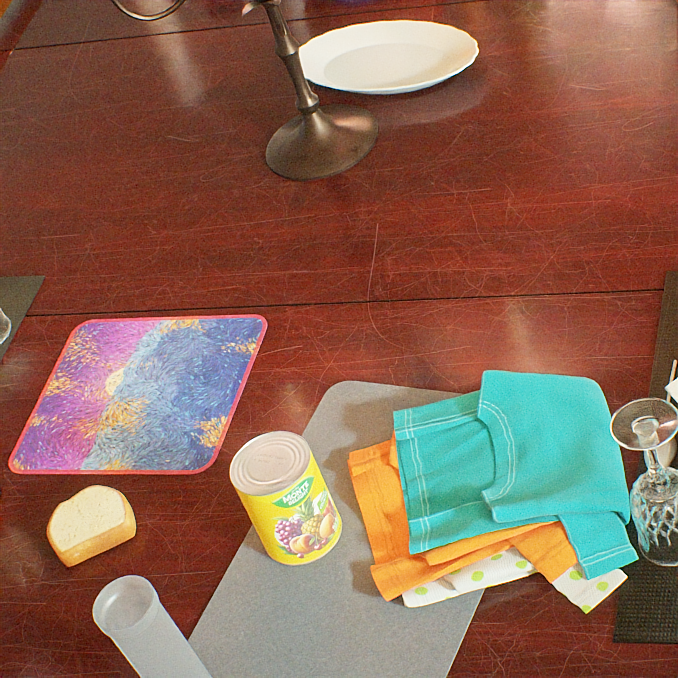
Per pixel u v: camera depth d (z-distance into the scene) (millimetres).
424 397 1695
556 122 1958
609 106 1952
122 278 1975
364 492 1609
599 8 2098
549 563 1486
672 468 1542
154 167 2119
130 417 1798
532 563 1489
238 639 1540
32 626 1625
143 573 1634
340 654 1496
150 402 1806
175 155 2125
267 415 1743
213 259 1953
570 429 1583
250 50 2252
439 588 1508
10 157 2228
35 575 1672
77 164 2172
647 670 1401
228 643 1540
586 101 1971
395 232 1897
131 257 2000
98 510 1678
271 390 1768
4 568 1691
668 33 2021
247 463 1552
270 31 2272
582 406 1595
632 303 1712
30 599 1651
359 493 1610
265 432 1726
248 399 1768
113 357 1876
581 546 1488
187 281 1938
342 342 1791
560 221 1832
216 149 2110
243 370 1801
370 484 1613
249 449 1564
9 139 2260
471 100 2035
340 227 1931
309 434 1703
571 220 1829
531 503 1504
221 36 2297
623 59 2009
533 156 1925
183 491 1699
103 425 1800
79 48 2380
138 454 1754
